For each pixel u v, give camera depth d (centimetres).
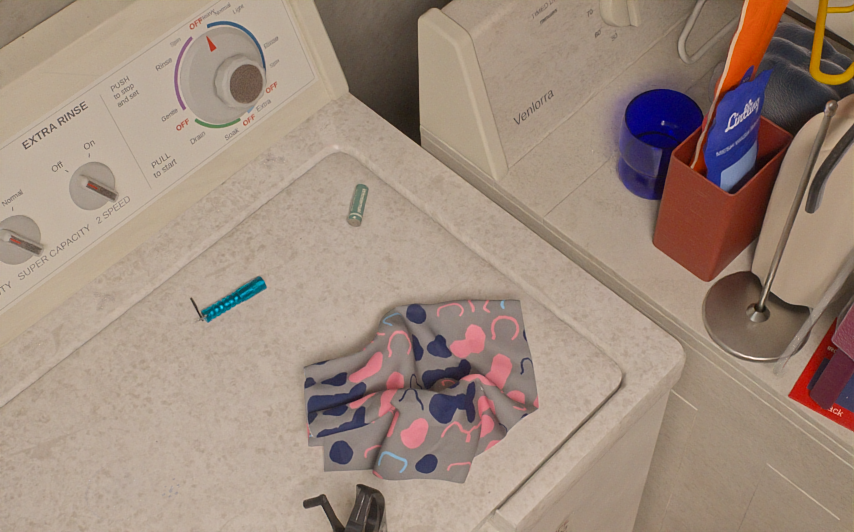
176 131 146.9
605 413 135.8
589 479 143.6
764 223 137.1
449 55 142.3
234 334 141.3
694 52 162.1
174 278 145.4
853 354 127.8
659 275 144.3
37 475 132.6
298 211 150.1
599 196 150.3
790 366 138.0
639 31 160.7
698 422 151.6
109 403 136.9
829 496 141.5
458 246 147.3
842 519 142.4
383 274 145.3
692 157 137.9
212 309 141.4
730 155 133.2
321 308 142.9
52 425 135.6
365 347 132.9
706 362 142.6
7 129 134.7
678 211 138.9
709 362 142.2
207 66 145.8
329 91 158.1
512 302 136.9
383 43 197.2
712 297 141.7
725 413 146.2
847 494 138.8
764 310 141.7
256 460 133.2
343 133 156.5
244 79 144.7
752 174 139.2
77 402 137.0
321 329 141.5
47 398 137.4
